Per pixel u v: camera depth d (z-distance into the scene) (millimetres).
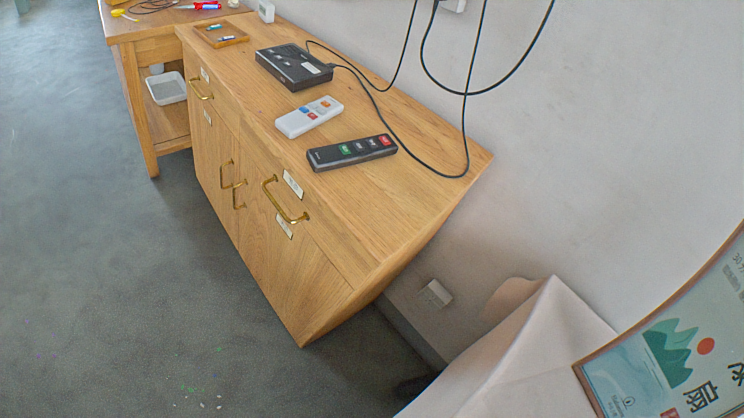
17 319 737
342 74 753
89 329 784
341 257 449
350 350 747
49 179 1399
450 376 297
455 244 580
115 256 1079
